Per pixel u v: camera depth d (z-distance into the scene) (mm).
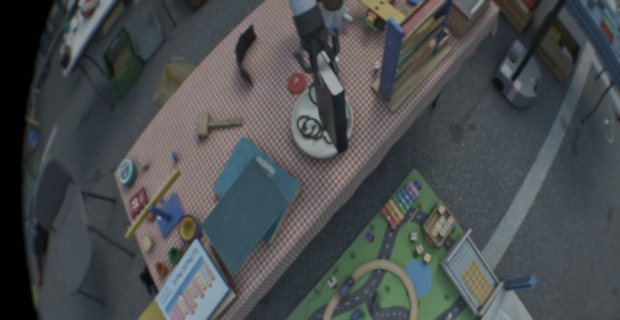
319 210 1040
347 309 1665
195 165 1077
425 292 1683
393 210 1791
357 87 1145
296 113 1092
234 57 1183
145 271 1596
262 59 1177
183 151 1090
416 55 1019
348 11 1230
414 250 1738
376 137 1099
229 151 1088
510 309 1609
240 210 908
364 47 1186
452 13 1142
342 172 1070
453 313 1652
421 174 1843
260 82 1152
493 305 1619
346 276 1706
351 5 1239
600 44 1356
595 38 1376
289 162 1077
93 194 1480
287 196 1011
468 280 1619
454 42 1200
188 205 1042
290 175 1027
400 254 1733
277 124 1111
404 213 1767
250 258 1002
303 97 1094
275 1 1249
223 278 921
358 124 1110
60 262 1203
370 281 1700
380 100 1132
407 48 913
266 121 1114
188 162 1079
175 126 1115
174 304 876
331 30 767
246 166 939
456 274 1631
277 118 1116
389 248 1741
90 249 1267
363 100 1132
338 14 1148
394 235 1758
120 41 1999
